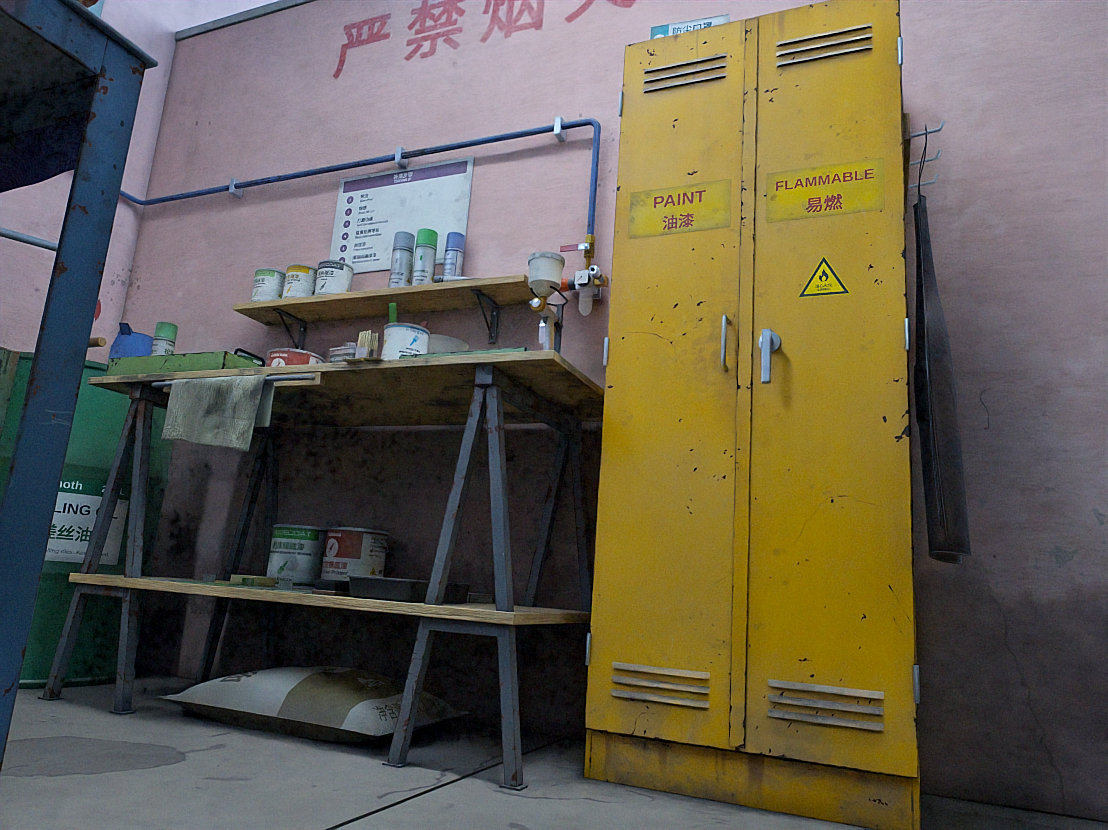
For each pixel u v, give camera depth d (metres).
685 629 1.450
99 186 0.576
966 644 1.592
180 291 2.780
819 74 1.589
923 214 1.479
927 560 1.654
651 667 1.457
